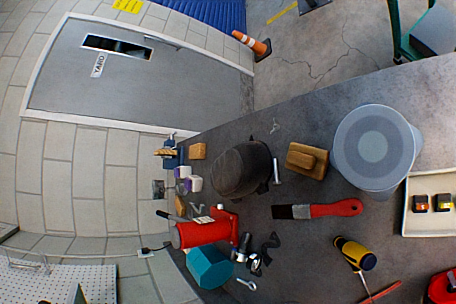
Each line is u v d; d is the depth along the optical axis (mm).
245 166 339
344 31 936
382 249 151
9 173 300
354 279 169
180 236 327
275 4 1570
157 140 1033
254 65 1798
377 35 728
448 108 96
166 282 450
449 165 94
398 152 77
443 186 97
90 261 415
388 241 147
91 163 721
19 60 312
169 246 733
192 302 365
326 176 252
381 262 145
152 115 1024
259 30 1780
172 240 337
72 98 648
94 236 650
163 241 819
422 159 130
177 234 324
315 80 1170
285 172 322
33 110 445
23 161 390
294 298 243
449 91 91
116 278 384
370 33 769
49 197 494
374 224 172
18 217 297
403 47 482
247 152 346
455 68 76
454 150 89
